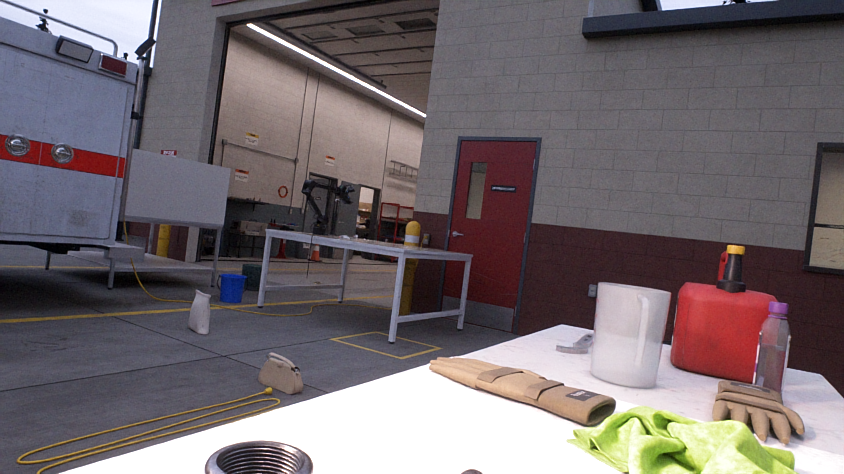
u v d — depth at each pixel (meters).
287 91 12.014
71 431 2.016
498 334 5.484
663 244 4.918
